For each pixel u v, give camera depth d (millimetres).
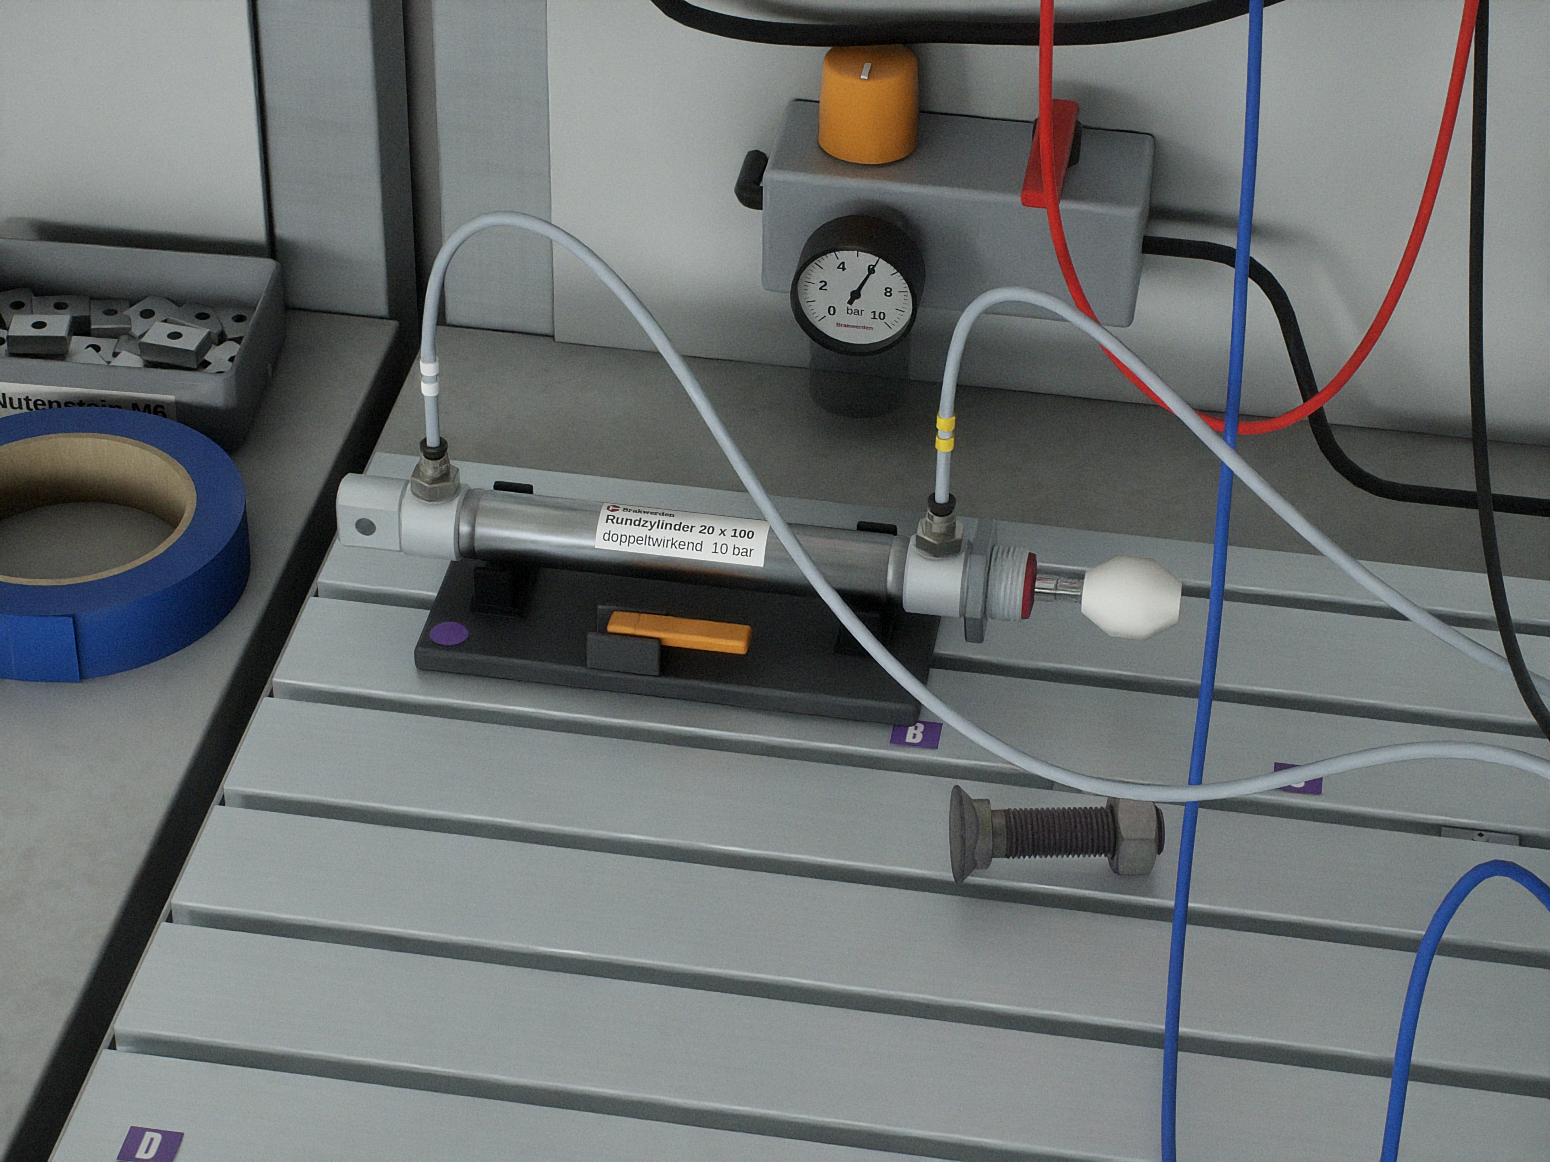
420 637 1082
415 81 1289
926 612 1069
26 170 1258
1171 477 1204
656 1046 955
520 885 1005
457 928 990
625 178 1220
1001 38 1145
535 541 1077
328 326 1270
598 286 1247
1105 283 1155
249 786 1037
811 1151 925
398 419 1224
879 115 1145
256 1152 922
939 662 1096
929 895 1005
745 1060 951
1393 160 1169
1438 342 1206
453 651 1076
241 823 1024
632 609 1074
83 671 1106
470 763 1047
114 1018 990
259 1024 959
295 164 1246
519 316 1267
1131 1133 932
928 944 989
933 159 1160
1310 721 1069
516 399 1235
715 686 1066
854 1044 957
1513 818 1036
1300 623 1108
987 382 1244
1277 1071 952
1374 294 1199
